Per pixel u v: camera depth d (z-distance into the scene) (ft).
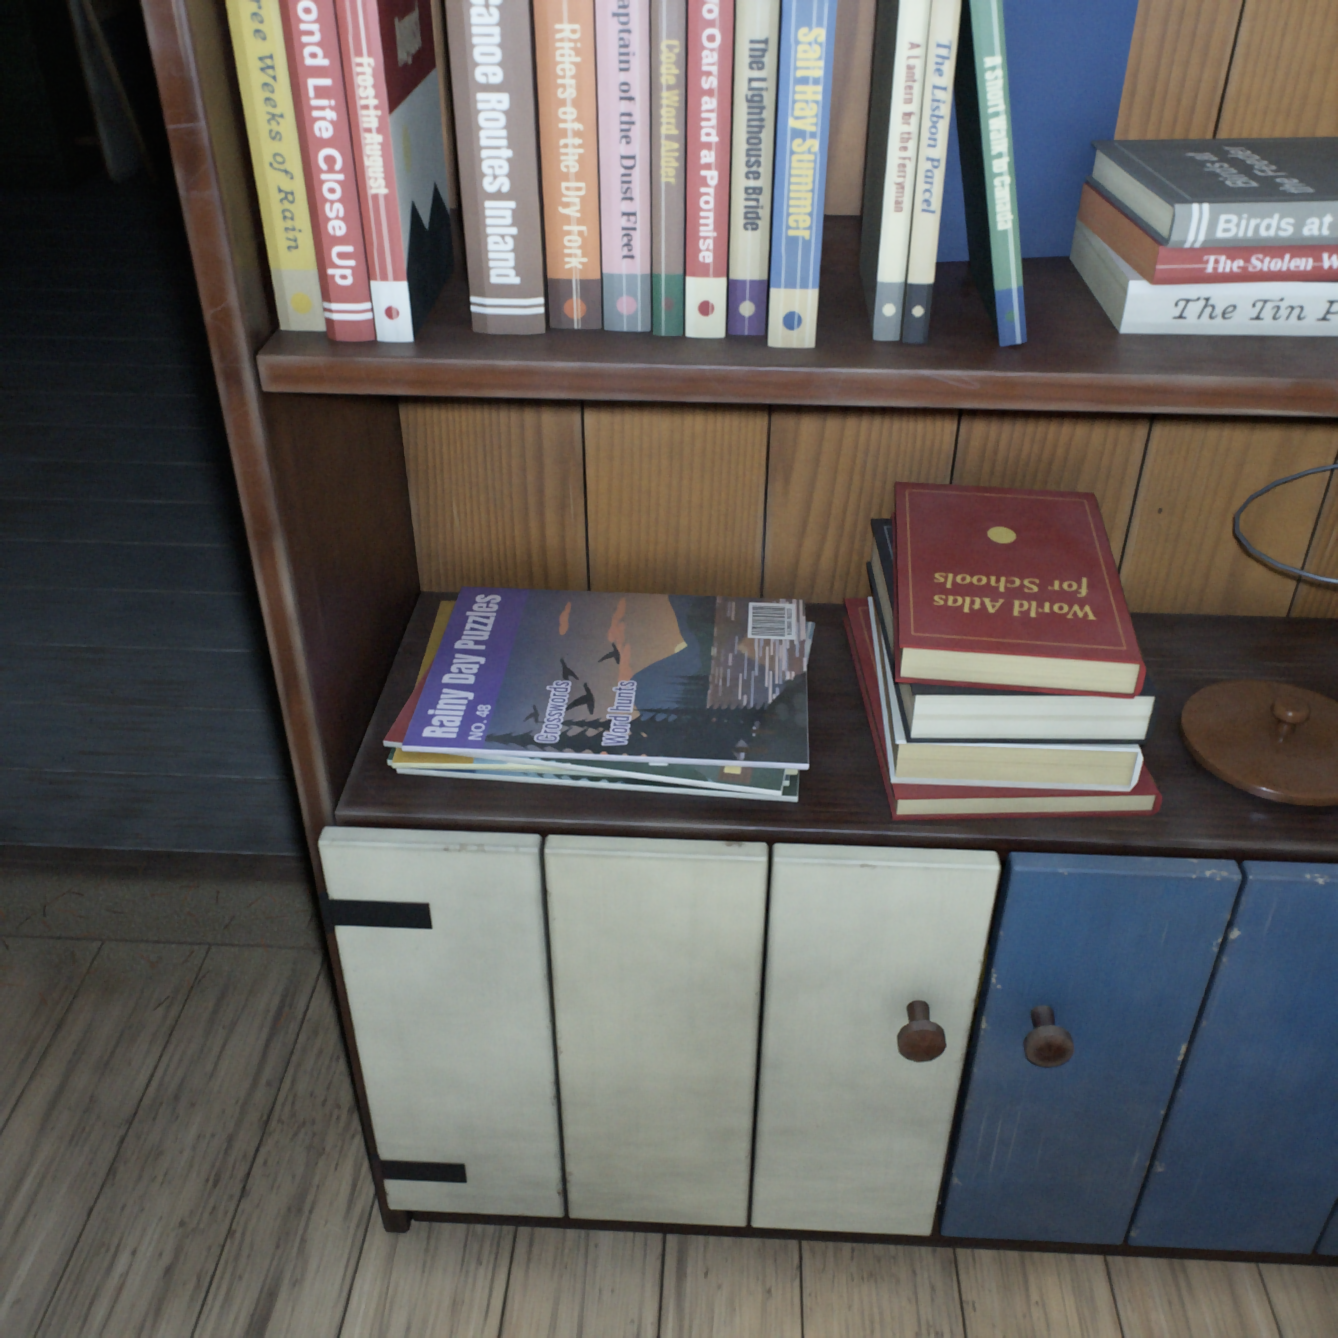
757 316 2.399
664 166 2.250
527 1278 3.665
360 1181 3.909
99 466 7.703
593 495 3.458
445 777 2.994
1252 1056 3.080
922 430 3.310
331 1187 3.893
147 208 11.863
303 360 2.338
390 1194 3.555
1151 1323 3.565
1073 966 2.948
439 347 2.366
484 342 2.386
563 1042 3.178
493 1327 3.552
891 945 2.941
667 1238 3.763
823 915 2.901
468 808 2.908
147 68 12.494
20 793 5.333
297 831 5.152
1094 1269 3.690
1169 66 2.821
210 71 2.112
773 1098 3.252
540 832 2.898
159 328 9.483
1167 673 3.330
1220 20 2.767
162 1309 3.591
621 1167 3.437
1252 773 2.935
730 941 2.960
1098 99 2.616
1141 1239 3.492
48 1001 4.460
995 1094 3.201
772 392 2.326
